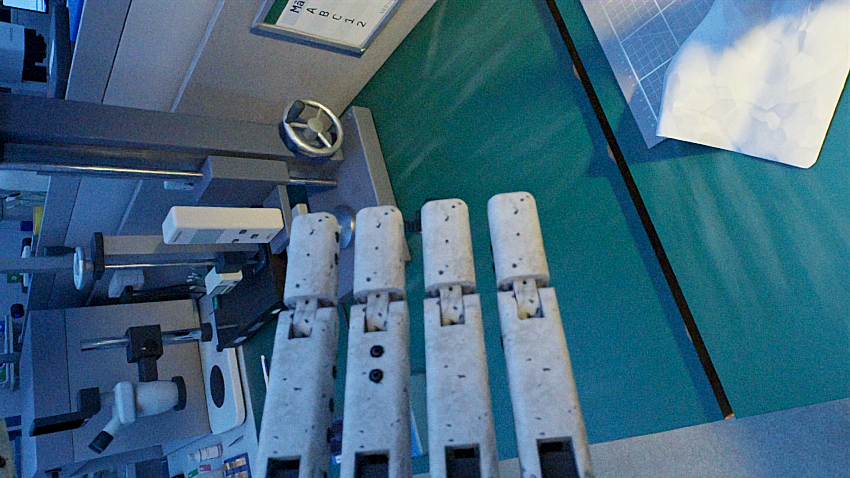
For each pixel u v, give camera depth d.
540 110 0.703
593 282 0.642
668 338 0.572
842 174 0.438
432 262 0.152
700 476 1.301
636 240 0.600
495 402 0.763
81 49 0.794
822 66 0.438
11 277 3.755
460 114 0.819
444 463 0.118
